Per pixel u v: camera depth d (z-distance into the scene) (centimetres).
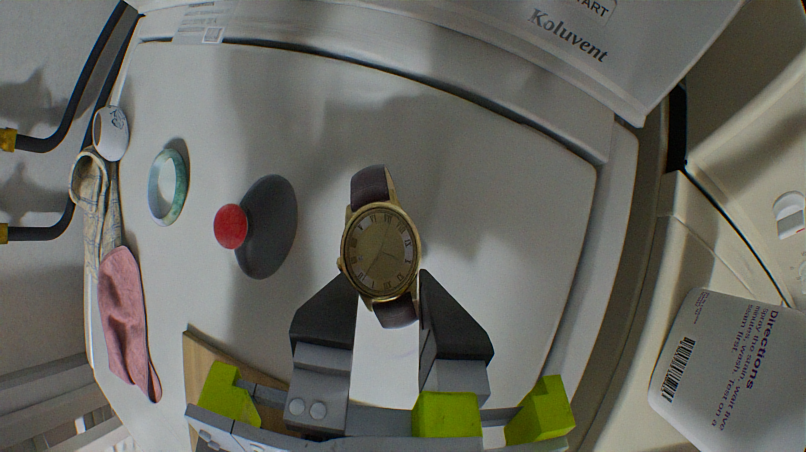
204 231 22.7
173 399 24.2
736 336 6.6
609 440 15.2
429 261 18.7
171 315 23.8
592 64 14.2
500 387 17.5
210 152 22.6
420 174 18.9
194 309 23.0
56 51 19.1
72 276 32.9
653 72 10.9
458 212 18.3
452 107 18.4
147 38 27.2
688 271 13.8
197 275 22.9
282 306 20.9
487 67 18.0
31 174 20.5
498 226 17.8
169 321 23.9
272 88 21.3
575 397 22.1
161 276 24.2
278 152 21.1
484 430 17.7
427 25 18.9
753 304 5.8
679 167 25.8
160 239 24.2
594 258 16.3
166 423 24.7
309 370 10.0
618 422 15.1
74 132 28.1
